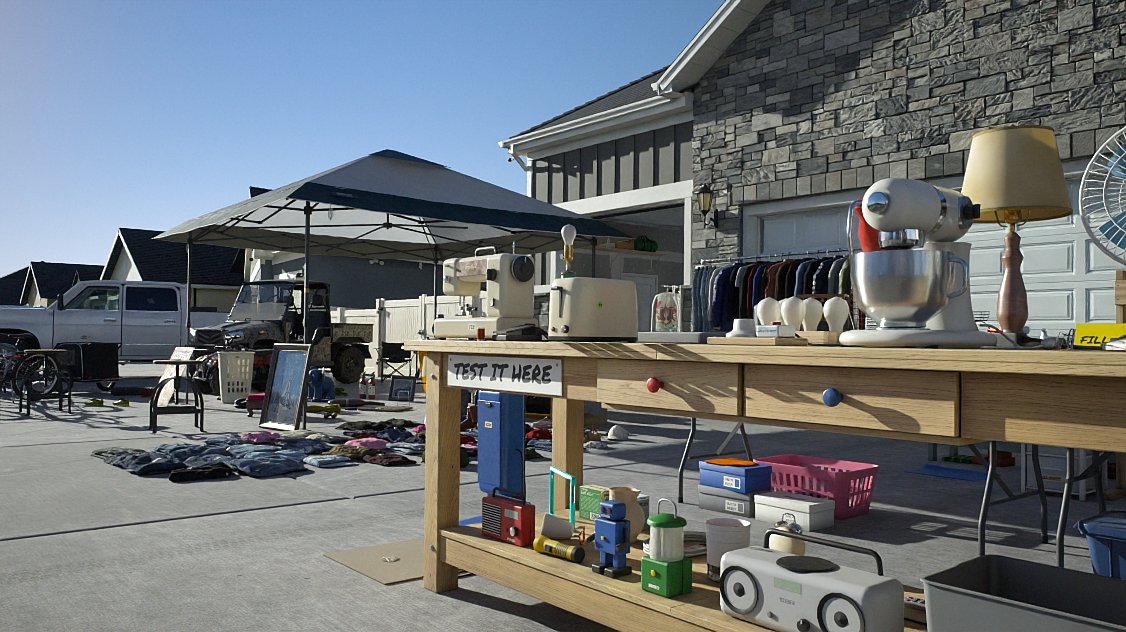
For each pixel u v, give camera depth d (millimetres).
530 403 9205
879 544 3643
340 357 15011
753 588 1936
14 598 2773
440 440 2886
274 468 5278
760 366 1857
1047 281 8212
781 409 1813
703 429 8207
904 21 9030
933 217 1714
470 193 9623
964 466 5959
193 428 7796
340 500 4477
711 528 2284
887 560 3378
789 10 10147
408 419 8862
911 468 5836
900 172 9025
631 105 11814
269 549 3441
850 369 1690
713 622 1962
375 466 5654
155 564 3199
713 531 2279
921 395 1577
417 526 3886
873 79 9292
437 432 2888
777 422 1842
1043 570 1741
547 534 2721
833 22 9681
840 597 1765
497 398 3513
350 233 11778
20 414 8930
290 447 6321
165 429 7689
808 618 1824
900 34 9052
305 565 3208
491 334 2735
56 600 2757
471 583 2998
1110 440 1355
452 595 2857
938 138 8720
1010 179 1923
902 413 1604
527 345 2432
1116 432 1349
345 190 7967
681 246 16350
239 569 3144
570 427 3259
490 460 3547
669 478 5302
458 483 2931
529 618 2632
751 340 1863
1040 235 8269
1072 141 7760
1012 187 1917
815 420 1749
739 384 1909
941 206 1723
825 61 9768
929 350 1524
